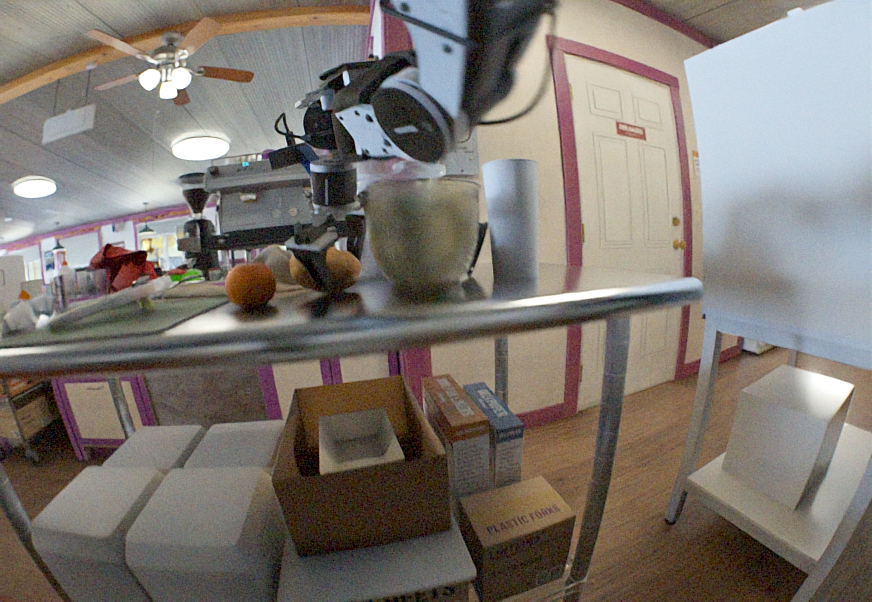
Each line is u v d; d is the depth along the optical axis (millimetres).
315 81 2720
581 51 1500
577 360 1738
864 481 321
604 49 1558
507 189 472
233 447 639
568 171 1572
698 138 722
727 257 702
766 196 566
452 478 641
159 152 3233
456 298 348
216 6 1475
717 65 595
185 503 415
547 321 325
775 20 1229
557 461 1398
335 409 786
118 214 4893
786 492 584
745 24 1419
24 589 386
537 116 1509
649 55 1647
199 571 327
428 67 142
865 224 344
